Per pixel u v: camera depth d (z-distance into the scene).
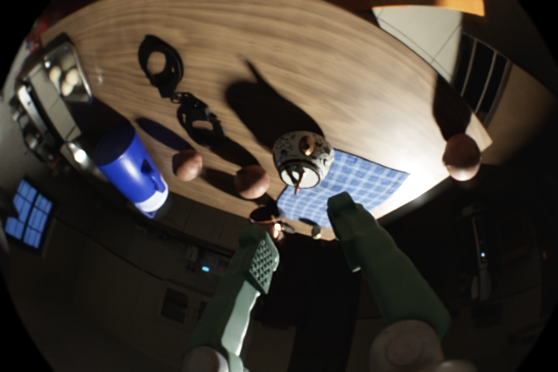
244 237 0.111
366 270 0.065
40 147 0.602
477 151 0.161
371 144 0.283
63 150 0.767
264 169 0.381
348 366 1.847
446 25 0.421
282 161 0.280
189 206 2.005
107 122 0.342
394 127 0.241
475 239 1.188
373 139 0.273
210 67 0.214
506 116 0.341
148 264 1.898
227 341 0.054
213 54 0.196
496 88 0.425
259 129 0.308
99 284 1.419
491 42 0.307
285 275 1.833
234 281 0.082
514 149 0.419
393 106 0.213
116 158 0.284
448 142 0.203
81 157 0.414
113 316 1.294
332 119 0.261
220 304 0.068
